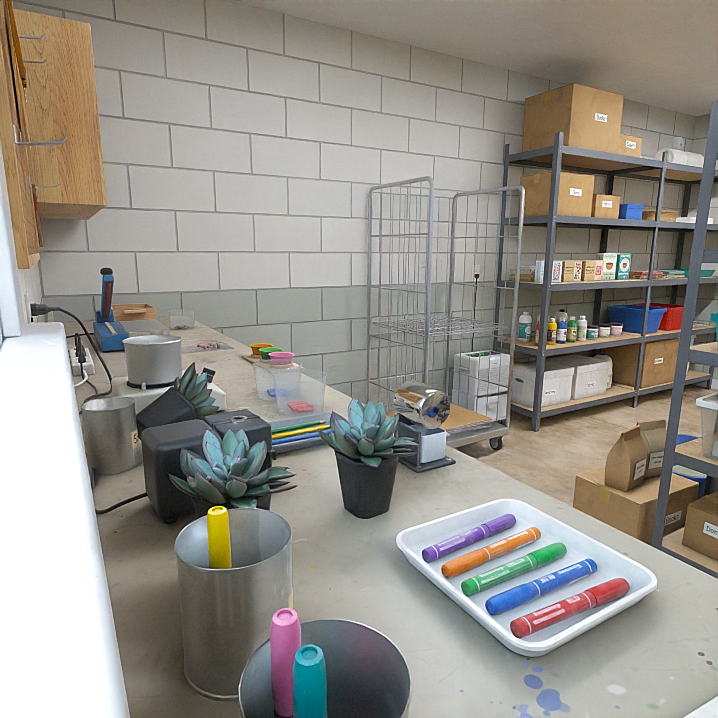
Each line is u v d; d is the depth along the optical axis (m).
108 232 2.452
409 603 0.493
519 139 3.641
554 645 0.413
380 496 0.648
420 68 3.138
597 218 3.511
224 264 2.757
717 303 4.654
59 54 1.448
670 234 4.781
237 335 2.865
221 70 2.573
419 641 0.446
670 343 4.310
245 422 0.688
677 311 4.320
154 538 0.602
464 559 0.532
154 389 1.010
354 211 3.090
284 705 0.272
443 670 0.415
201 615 0.375
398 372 3.478
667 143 4.507
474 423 3.149
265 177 2.782
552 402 3.745
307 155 2.878
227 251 2.753
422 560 0.520
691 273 1.763
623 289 4.572
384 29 2.856
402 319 3.312
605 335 3.972
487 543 0.590
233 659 0.379
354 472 0.630
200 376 0.891
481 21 2.751
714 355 1.729
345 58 2.887
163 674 0.409
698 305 4.794
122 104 2.388
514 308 3.029
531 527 0.597
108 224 2.446
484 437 3.085
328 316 3.131
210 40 2.526
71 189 1.521
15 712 0.114
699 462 1.806
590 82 3.732
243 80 2.634
